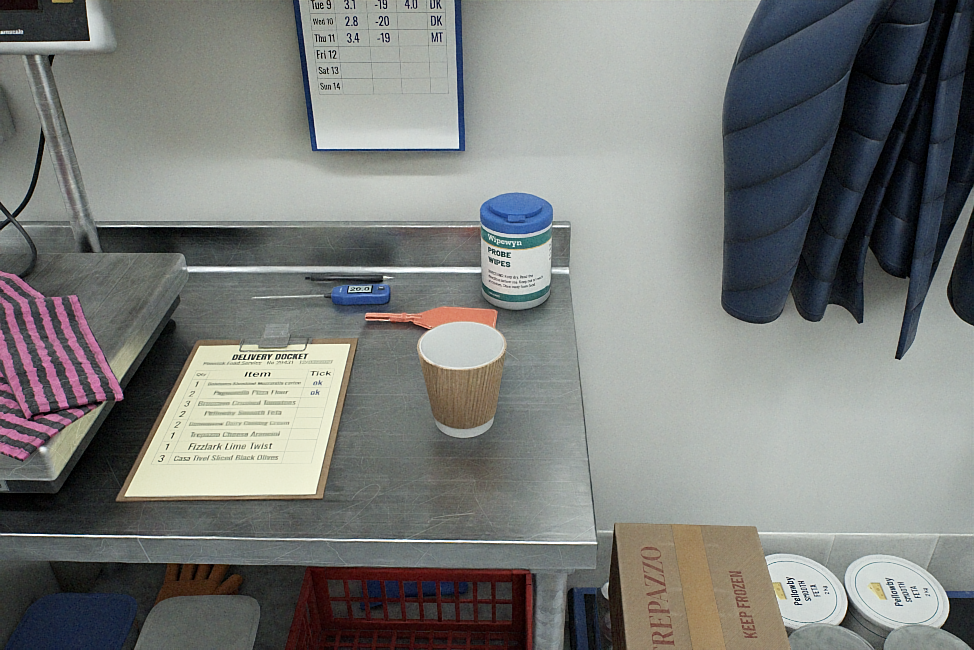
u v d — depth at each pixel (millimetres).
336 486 947
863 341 1453
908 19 997
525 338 1196
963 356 1464
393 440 1013
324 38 1171
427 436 1019
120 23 1201
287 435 1016
